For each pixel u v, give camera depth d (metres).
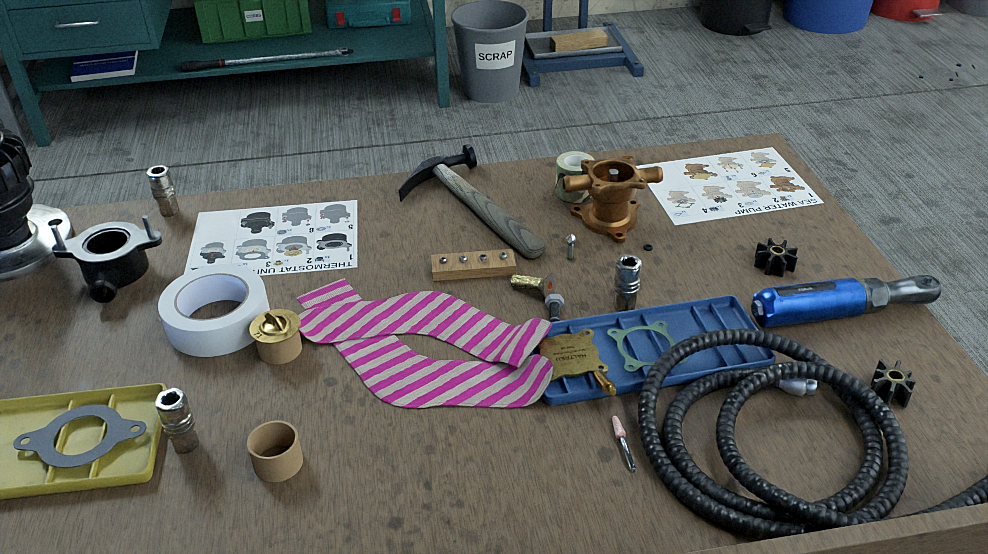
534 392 0.906
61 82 3.077
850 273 1.063
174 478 0.840
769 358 0.942
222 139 3.130
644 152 1.287
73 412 0.891
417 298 1.036
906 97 3.293
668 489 0.821
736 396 0.872
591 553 0.769
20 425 0.890
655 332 0.982
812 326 0.991
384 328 0.994
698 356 0.951
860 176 2.879
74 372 0.953
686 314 1.004
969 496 0.786
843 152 2.997
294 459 0.832
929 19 3.843
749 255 1.094
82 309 1.034
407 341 0.983
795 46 3.650
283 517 0.804
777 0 4.031
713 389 0.906
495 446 0.864
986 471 0.831
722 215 1.160
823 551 0.701
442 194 1.210
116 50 2.949
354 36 3.336
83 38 2.906
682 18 3.889
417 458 0.854
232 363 0.960
